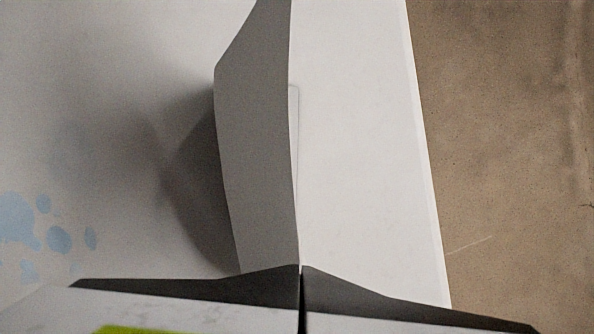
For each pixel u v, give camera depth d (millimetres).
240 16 259
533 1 1184
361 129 265
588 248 1226
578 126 1207
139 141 261
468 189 1206
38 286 263
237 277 76
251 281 73
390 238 269
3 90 256
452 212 1208
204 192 264
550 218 1218
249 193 181
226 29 259
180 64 259
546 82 1197
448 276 1217
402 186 268
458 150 1199
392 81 264
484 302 1224
